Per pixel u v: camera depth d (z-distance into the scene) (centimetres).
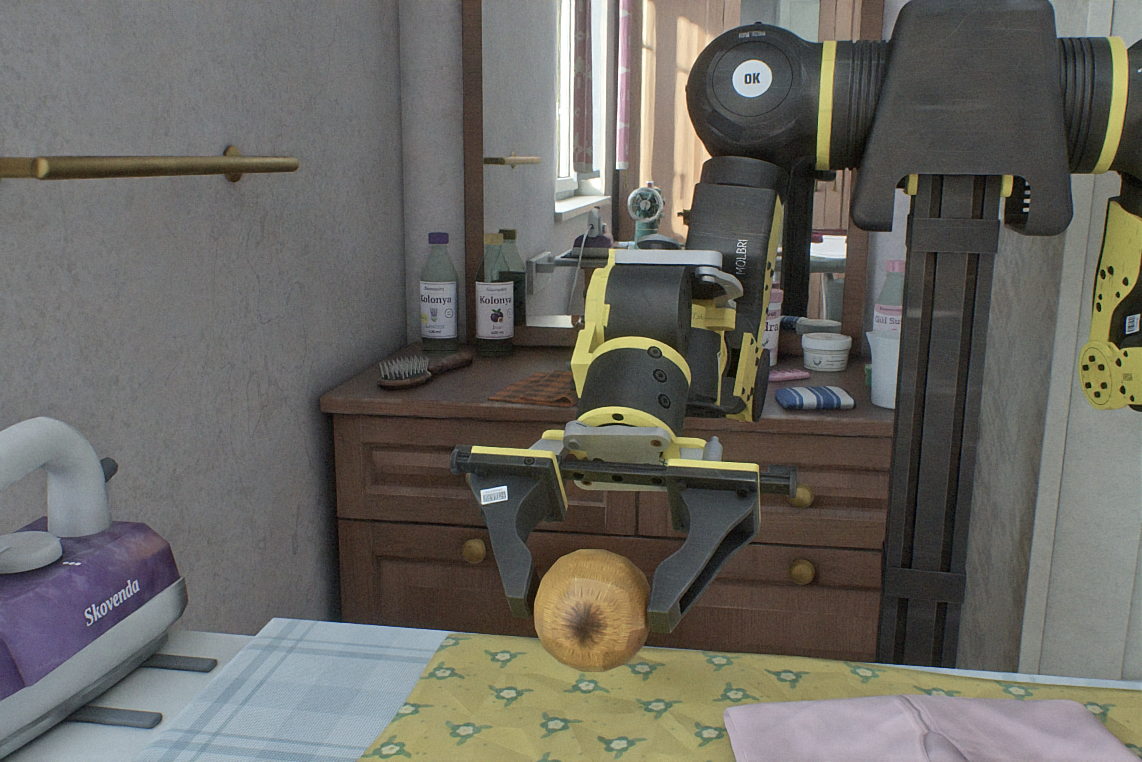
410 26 176.3
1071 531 107.5
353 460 146.3
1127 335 83.8
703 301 70.4
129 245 98.9
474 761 46.9
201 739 48.6
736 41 77.9
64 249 89.1
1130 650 110.0
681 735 49.1
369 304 167.2
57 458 57.5
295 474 140.4
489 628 149.0
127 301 99.0
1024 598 109.2
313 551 147.8
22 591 52.2
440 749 47.8
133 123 98.7
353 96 156.4
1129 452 104.9
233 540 122.9
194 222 111.0
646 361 53.7
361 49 158.9
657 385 52.9
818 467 136.9
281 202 132.6
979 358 79.1
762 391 79.1
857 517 137.3
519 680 54.2
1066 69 72.5
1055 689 53.4
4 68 80.7
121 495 99.2
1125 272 80.1
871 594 140.0
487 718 50.5
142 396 102.2
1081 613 109.1
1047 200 72.9
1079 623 109.4
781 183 79.5
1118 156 73.4
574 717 50.7
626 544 142.9
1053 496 106.1
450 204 181.8
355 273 160.3
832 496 137.3
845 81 75.9
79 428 92.3
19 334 83.8
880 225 76.3
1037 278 109.1
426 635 59.4
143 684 56.7
